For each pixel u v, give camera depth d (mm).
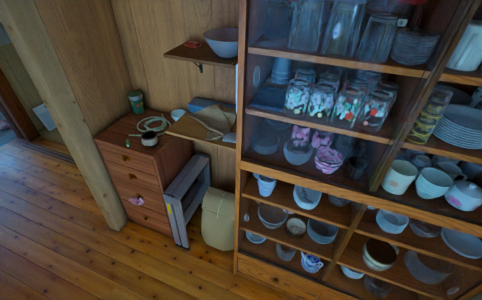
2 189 2078
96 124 1376
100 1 1221
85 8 1159
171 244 1713
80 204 1968
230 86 1300
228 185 1785
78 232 1775
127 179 1480
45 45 1037
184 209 1591
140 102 1514
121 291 1476
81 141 1312
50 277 1533
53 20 1043
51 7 1024
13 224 1819
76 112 1244
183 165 1569
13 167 2284
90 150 1380
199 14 1139
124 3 1250
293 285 1355
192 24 1180
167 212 1475
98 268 1579
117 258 1631
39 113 2650
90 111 1319
